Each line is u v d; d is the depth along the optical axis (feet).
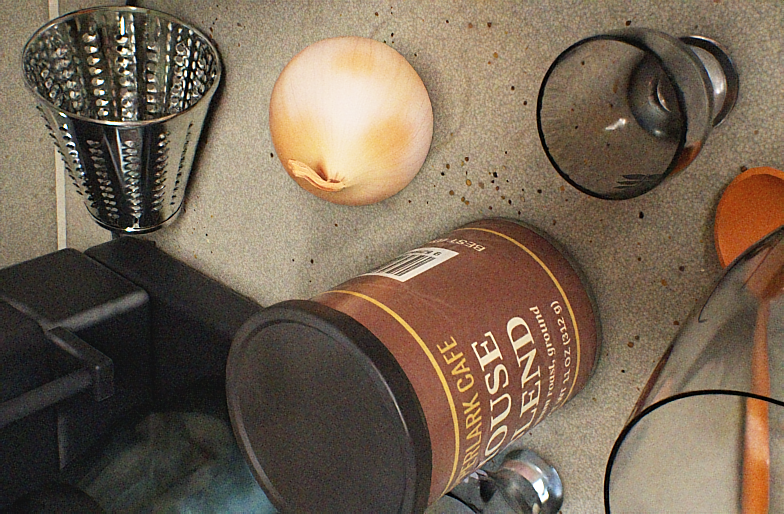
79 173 1.849
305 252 1.890
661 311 1.421
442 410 1.220
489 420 1.295
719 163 1.301
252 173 1.923
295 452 1.320
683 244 1.367
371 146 1.428
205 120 1.968
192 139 1.845
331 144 1.424
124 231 1.972
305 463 1.313
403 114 1.437
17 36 2.151
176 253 2.171
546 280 1.426
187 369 2.015
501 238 1.465
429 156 1.617
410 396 1.170
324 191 1.493
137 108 2.027
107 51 1.945
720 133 1.288
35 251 2.422
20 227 2.360
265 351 1.298
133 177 1.820
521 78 1.458
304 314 1.214
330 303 1.264
